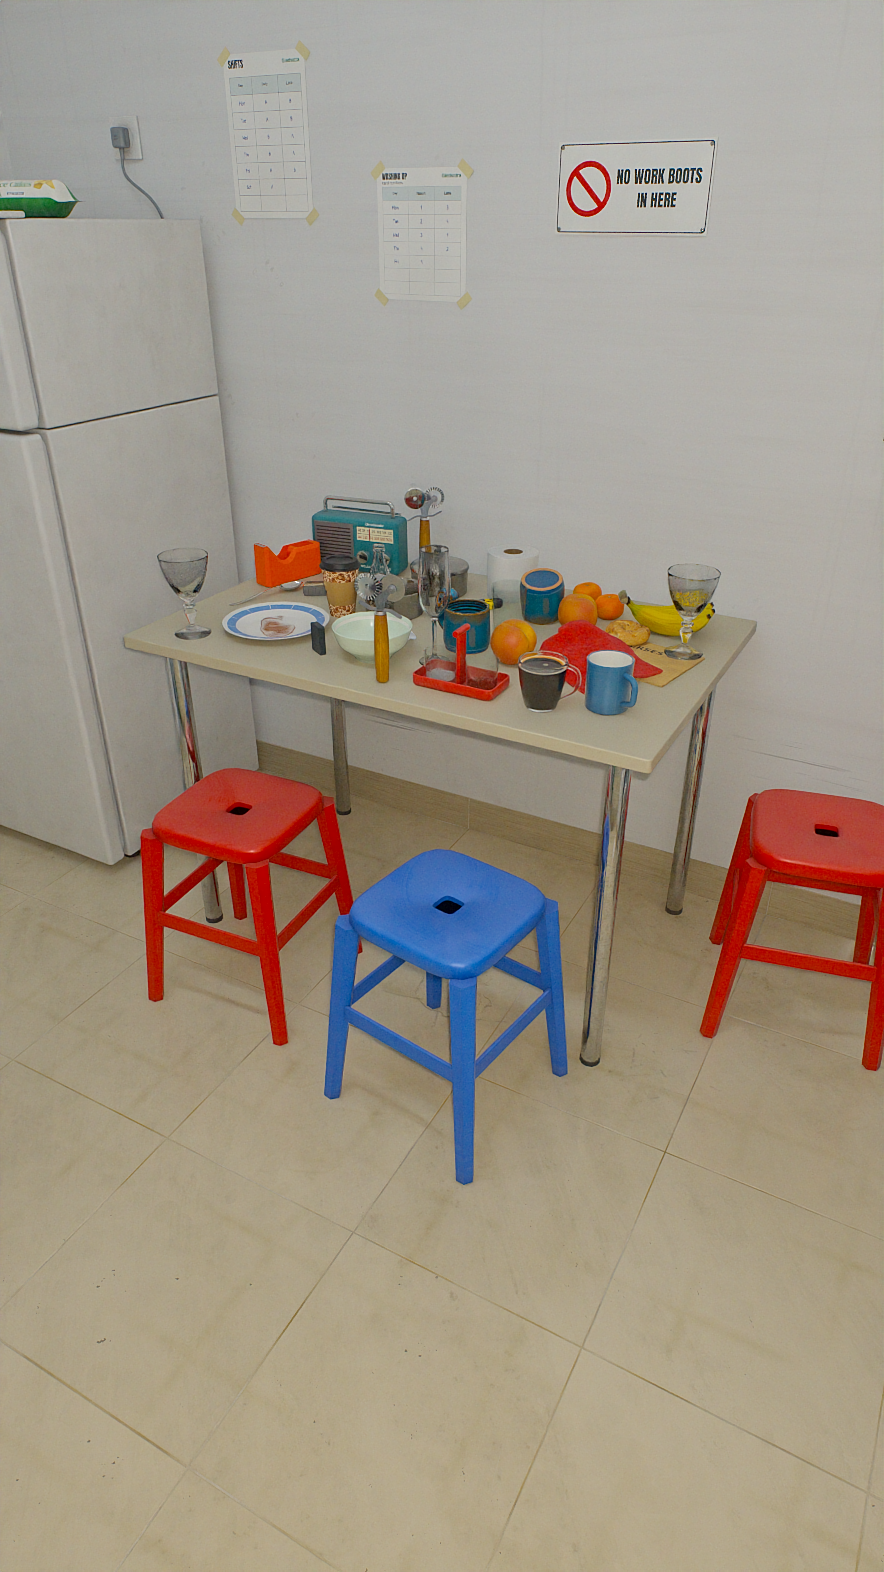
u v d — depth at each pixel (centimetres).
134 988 214.1
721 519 200.7
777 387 184.9
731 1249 160.1
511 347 205.6
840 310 174.5
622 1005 209.8
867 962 218.6
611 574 217.4
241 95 209.0
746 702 215.7
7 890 245.3
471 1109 164.0
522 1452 133.7
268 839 185.1
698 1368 143.5
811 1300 152.6
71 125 232.0
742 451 192.9
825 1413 138.1
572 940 228.7
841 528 190.5
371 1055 197.1
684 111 172.4
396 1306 151.6
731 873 215.1
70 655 218.9
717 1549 124.0
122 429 216.1
